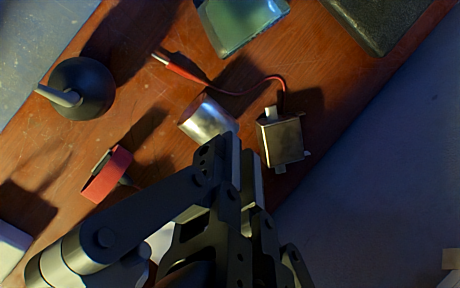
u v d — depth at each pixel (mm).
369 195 364
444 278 255
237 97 416
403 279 283
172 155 420
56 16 355
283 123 405
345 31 421
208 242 123
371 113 444
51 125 384
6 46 353
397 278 287
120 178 400
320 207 411
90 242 84
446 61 397
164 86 397
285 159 417
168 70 393
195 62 396
